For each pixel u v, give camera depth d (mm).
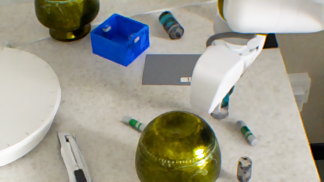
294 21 863
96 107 1203
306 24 869
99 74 1266
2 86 1187
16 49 1257
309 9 855
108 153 1121
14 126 1111
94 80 1255
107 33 1296
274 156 1076
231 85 1046
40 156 1134
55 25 1293
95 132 1159
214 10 1365
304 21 865
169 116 982
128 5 1411
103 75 1262
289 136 1102
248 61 1073
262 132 1115
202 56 990
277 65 1227
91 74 1268
